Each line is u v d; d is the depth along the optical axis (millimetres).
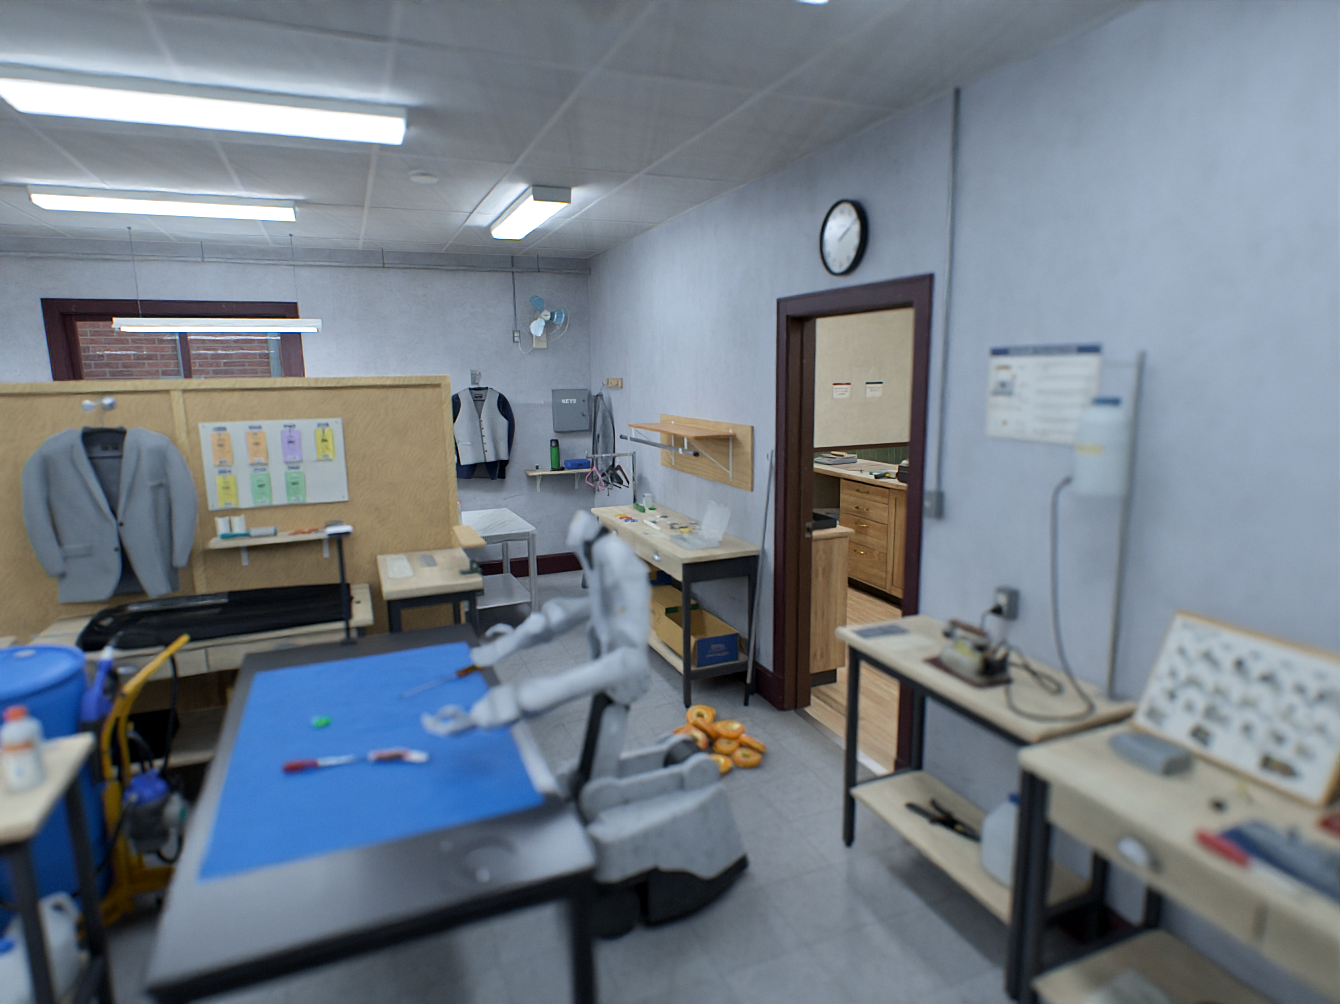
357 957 1519
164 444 3393
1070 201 2288
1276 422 1829
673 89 2631
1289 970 1420
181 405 3504
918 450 2964
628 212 4718
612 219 4934
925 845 2552
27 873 1734
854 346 7811
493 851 1730
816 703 4208
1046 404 2418
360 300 6024
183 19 2054
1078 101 2237
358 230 5180
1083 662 2374
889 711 4097
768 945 2461
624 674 2189
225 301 5667
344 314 5996
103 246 5356
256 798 1959
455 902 1570
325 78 2483
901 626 2862
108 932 2564
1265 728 1792
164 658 2568
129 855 2641
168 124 2916
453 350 6345
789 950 2438
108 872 2605
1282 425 1818
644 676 2558
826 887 2729
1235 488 1926
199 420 3558
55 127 2918
